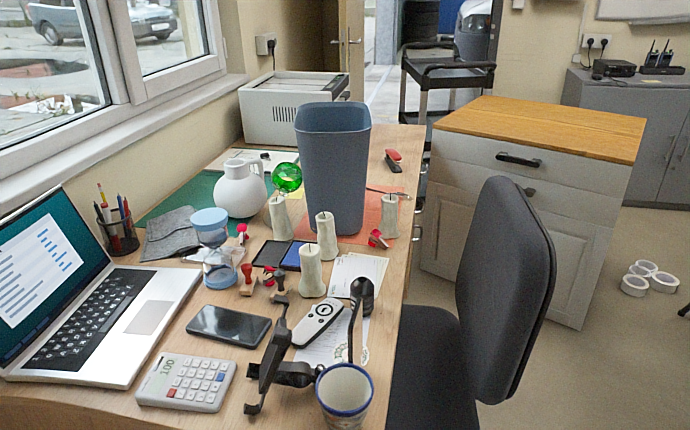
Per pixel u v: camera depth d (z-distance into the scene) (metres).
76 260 0.916
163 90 1.424
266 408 0.687
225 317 0.857
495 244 0.864
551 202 1.670
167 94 1.482
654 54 2.575
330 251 1.031
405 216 1.225
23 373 0.734
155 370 0.732
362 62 2.951
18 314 0.769
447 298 2.008
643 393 1.526
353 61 2.472
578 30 2.705
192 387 0.704
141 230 1.184
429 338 1.156
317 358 0.775
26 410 0.762
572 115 1.917
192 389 0.703
